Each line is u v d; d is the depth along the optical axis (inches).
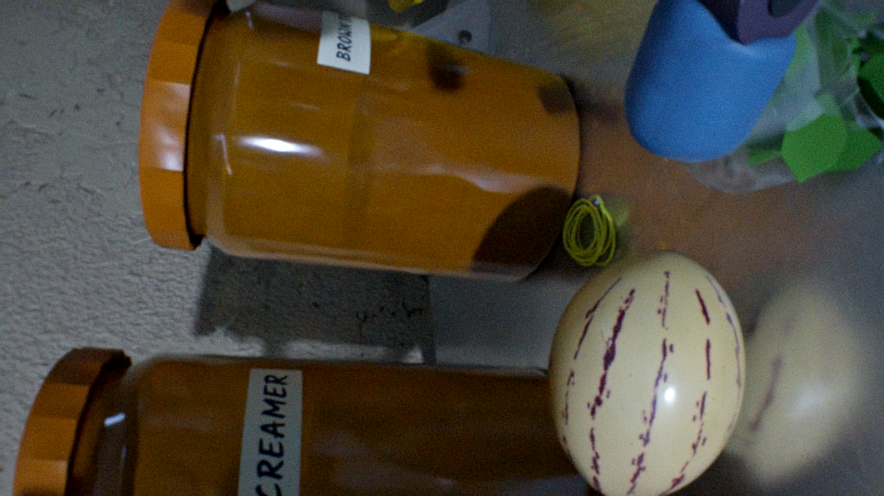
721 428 6.14
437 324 21.05
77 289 22.06
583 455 6.72
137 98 29.71
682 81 2.53
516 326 14.27
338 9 43.20
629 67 10.54
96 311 21.84
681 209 8.77
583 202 11.73
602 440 6.36
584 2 12.50
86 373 8.37
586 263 10.86
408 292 28.48
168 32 9.01
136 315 22.44
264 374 9.54
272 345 23.99
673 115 2.67
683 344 5.95
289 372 9.80
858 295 5.68
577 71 12.55
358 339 25.74
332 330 25.53
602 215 10.98
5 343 19.51
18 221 22.72
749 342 7.16
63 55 29.61
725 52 2.32
